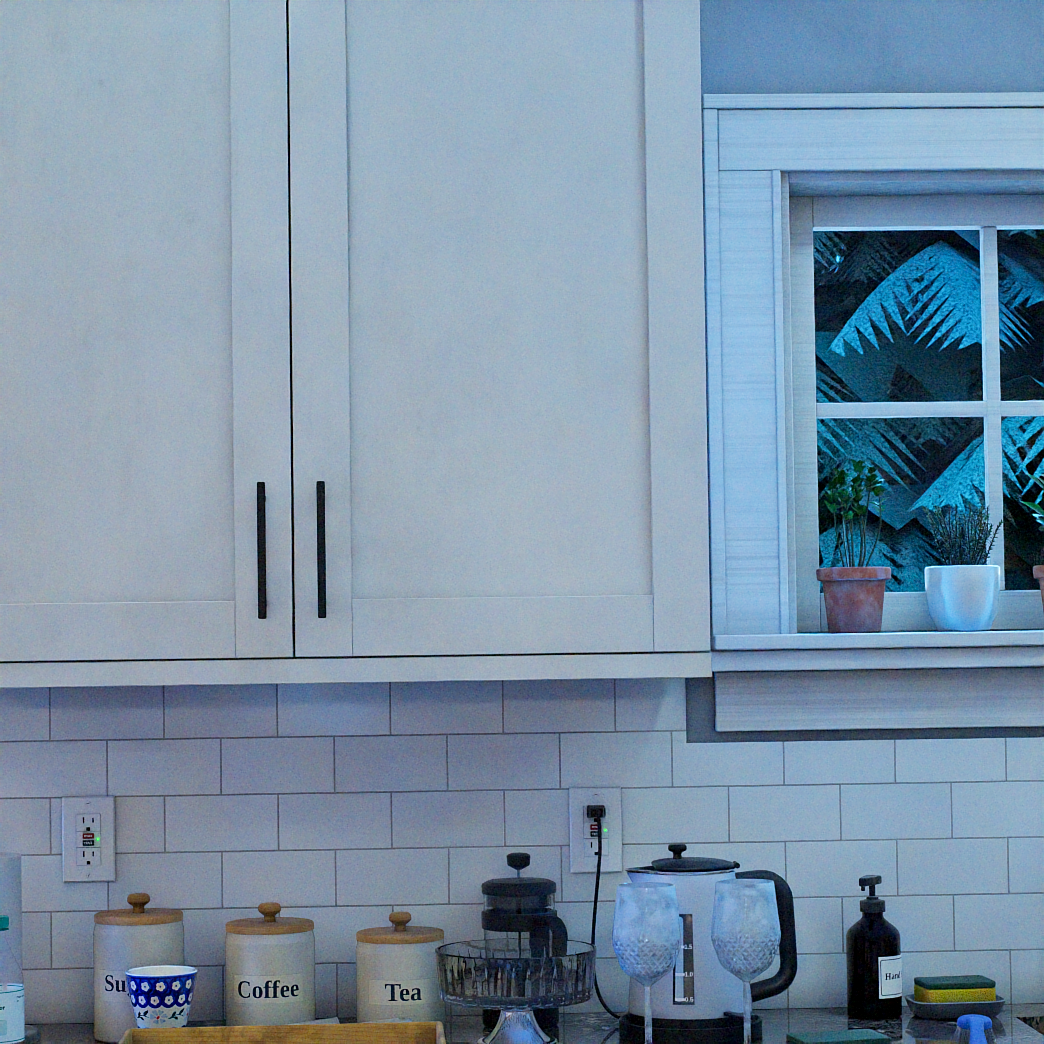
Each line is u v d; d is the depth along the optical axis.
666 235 3.118
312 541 3.085
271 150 3.102
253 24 3.108
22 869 3.371
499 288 3.115
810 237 3.553
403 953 3.200
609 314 3.120
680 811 3.411
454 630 3.088
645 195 3.128
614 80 3.132
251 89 3.105
